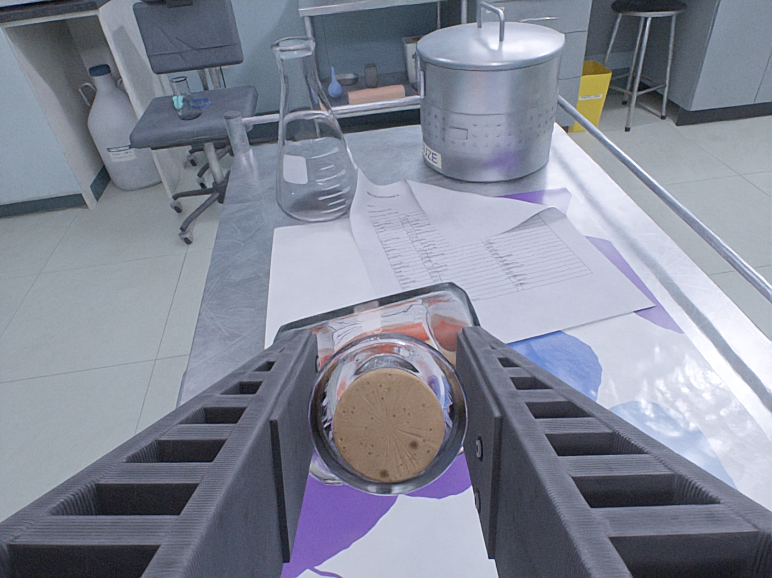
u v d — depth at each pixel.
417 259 0.500
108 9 2.010
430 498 0.315
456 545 0.292
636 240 0.500
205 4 1.977
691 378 0.368
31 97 2.077
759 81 2.488
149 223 2.299
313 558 0.292
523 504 0.055
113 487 0.050
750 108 2.643
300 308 0.459
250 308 0.466
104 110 2.333
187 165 2.733
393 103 0.715
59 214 2.434
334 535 0.302
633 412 0.350
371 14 2.607
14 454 1.398
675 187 2.196
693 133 2.578
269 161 0.697
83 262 2.101
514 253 0.496
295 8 2.542
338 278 0.488
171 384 1.555
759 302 1.629
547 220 0.534
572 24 2.204
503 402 0.067
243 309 0.465
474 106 0.549
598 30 2.767
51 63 2.238
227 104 1.972
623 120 2.754
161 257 2.083
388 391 0.077
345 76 2.681
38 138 2.184
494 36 0.562
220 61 2.095
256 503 0.058
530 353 0.398
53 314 1.856
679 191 2.169
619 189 0.574
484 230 0.528
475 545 0.291
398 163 0.663
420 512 0.308
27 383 1.602
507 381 0.074
